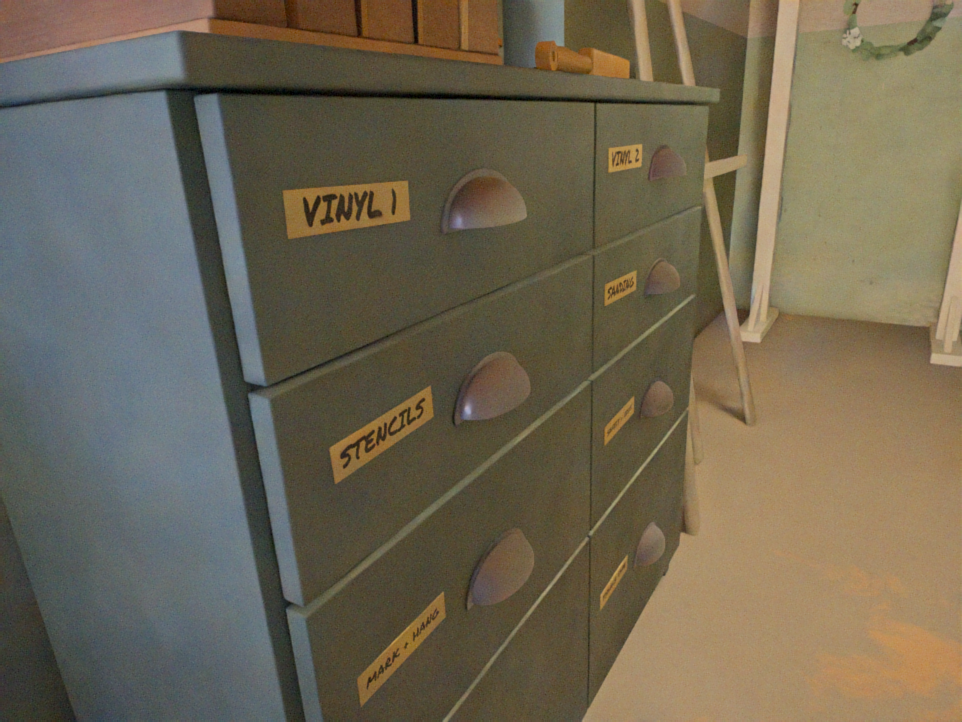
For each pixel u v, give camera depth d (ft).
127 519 1.461
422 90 1.305
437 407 1.557
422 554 1.592
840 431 5.885
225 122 0.973
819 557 4.221
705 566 4.184
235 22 1.056
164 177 1.017
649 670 3.409
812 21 8.250
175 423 1.226
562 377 2.155
